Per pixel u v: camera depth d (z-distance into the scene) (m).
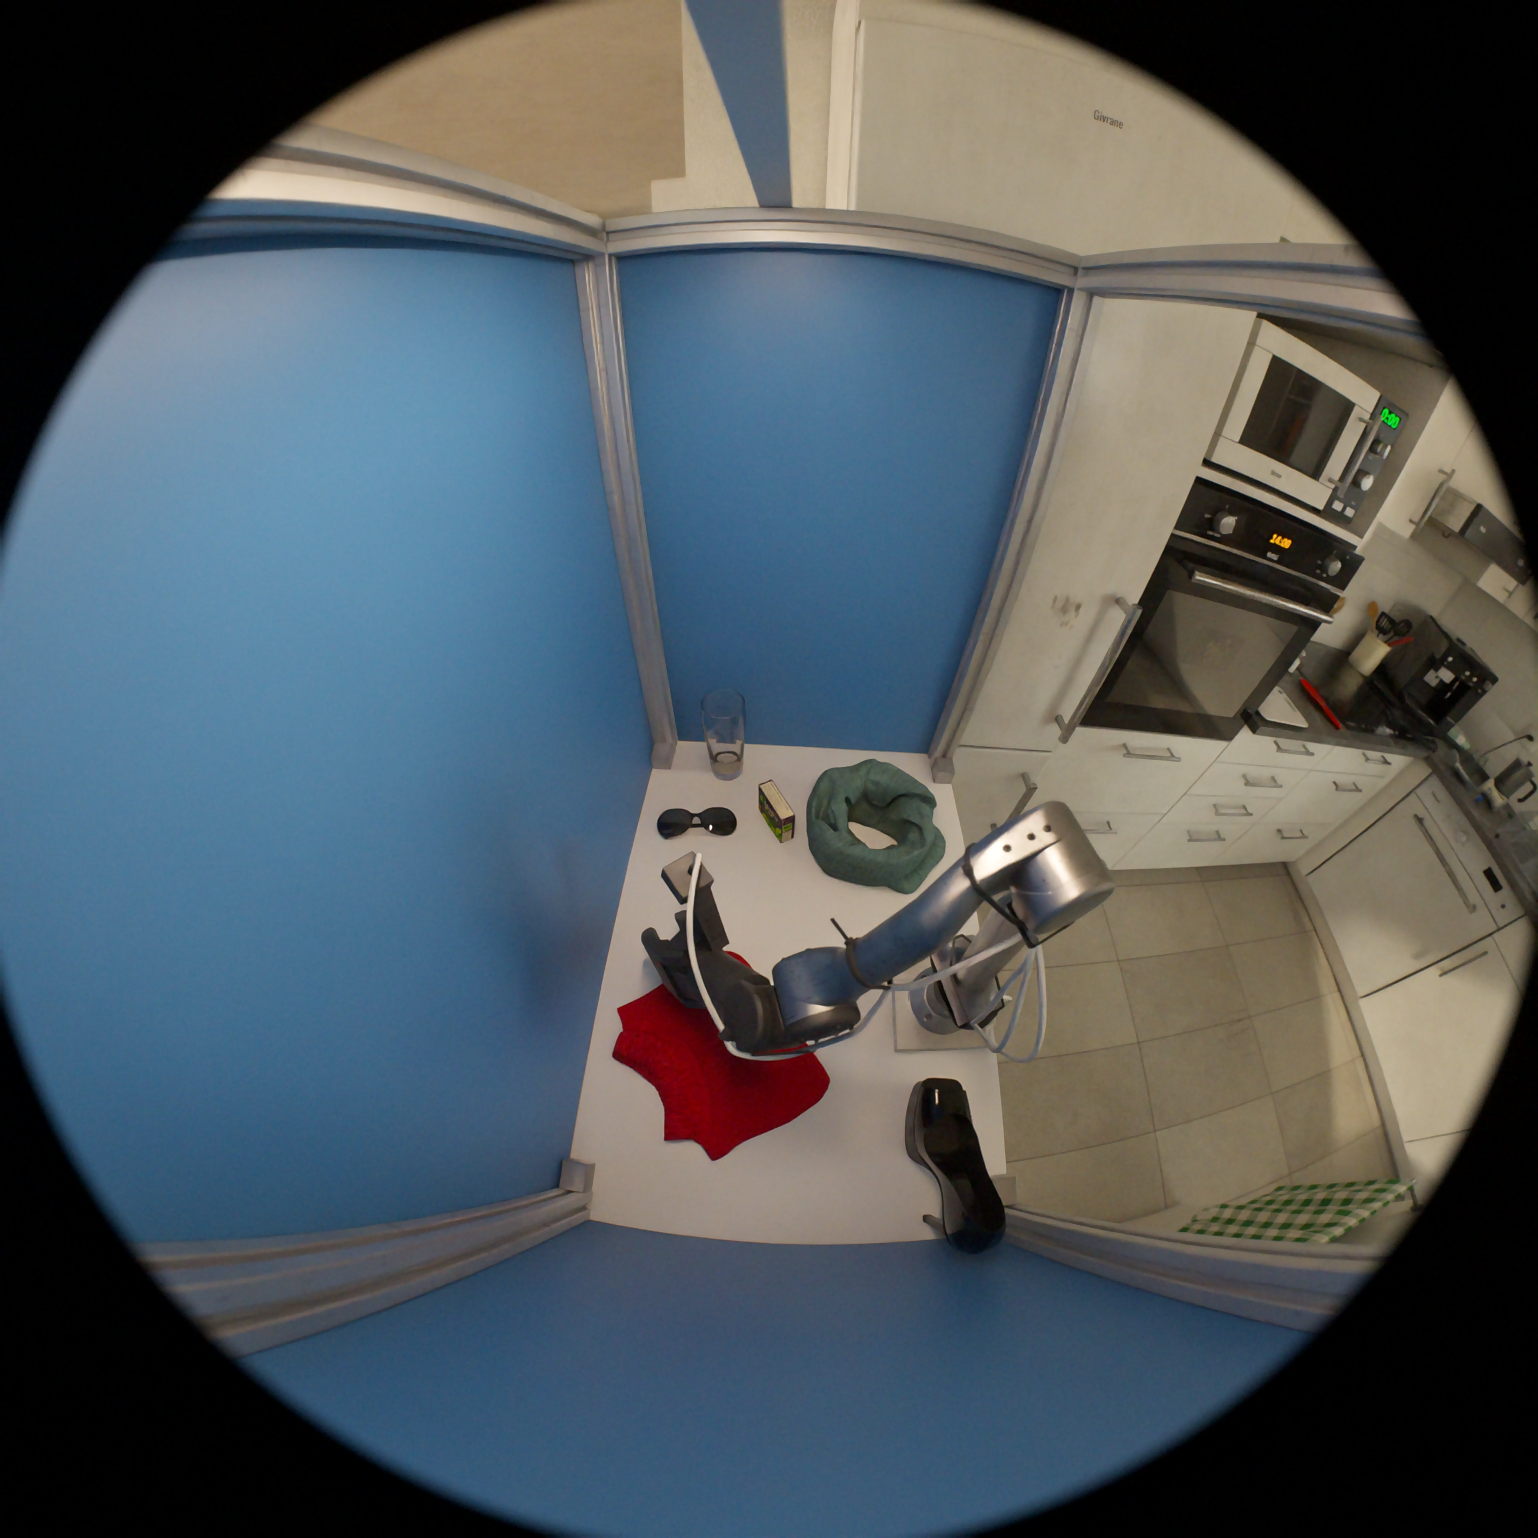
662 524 0.653
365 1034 0.225
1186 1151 0.946
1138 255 0.230
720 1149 0.525
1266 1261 0.120
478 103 0.617
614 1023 0.643
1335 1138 0.818
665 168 1.427
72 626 0.073
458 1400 0.094
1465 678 0.750
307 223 0.096
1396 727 0.923
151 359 0.071
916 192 0.327
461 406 0.271
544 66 0.526
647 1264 0.336
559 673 0.516
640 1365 0.160
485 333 0.269
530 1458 0.074
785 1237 0.457
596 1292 0.251
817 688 0.878
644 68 0.615
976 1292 0.263
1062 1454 0.071
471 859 0.362
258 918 0.162
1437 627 0.863
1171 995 1.289
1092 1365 0.126
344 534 0.201
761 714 0.937
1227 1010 1.217
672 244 0.345
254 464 0.134
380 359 0.186
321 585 0.193
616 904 0.757
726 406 0.521
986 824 1.265
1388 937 0.967
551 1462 0.075
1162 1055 1.161
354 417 0.183
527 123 0.806
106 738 0.090
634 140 1.087
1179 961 1.365
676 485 0.606
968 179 0.304
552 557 0.465
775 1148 0.536
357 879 0.234
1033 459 0.498
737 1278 0.324
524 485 0.385
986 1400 0.120
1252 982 1.266
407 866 0.282
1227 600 0.699
